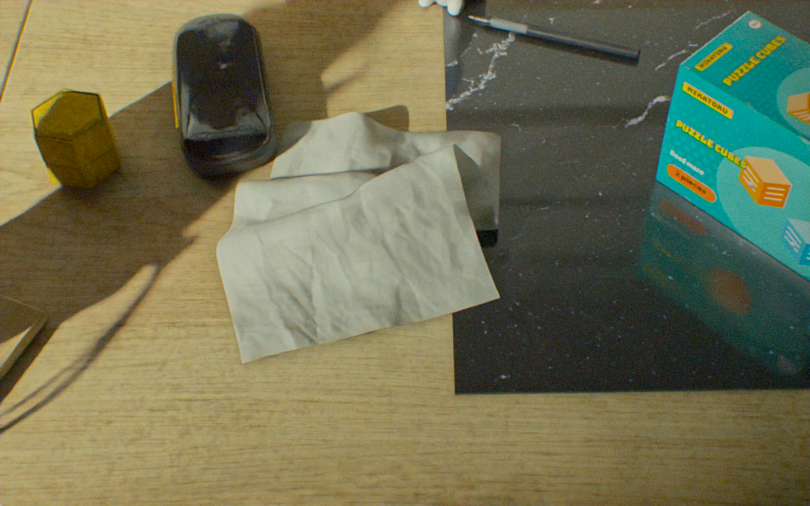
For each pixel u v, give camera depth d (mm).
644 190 818
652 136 851
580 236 794
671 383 718
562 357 733
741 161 745
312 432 708
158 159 857
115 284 785
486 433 703
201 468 695
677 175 802
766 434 696
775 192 737
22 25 961
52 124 812
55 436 713
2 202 836
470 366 731
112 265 796
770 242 770
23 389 735
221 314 766
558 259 782
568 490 678
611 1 948
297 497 681
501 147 849
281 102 891
